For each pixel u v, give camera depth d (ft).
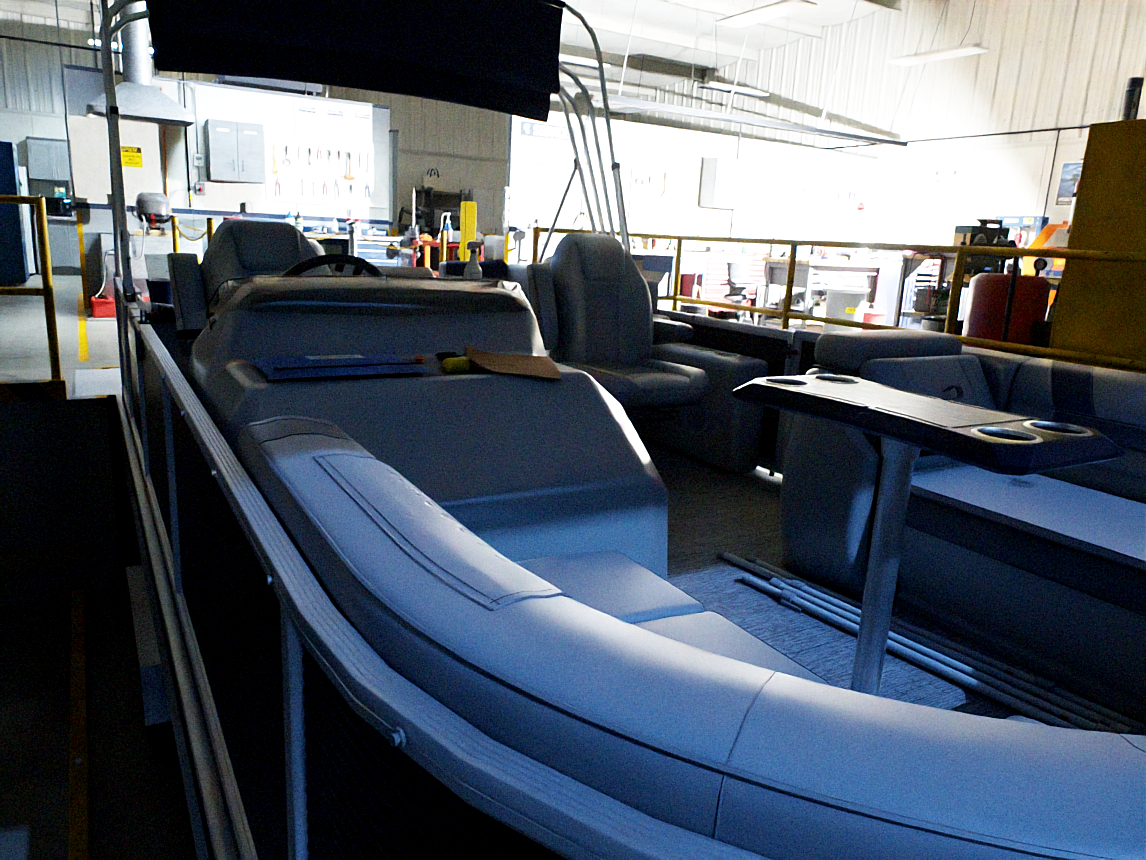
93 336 22.374
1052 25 33.321
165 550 7.827
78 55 42.412
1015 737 1.698
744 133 48.980
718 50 46.219
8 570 14.759
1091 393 7.628
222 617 4.609
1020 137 34.757
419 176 52.745
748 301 36.613
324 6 13.062
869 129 41.310
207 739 5.328
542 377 6.066
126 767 10.756
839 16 41.113
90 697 12.266
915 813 1.501
